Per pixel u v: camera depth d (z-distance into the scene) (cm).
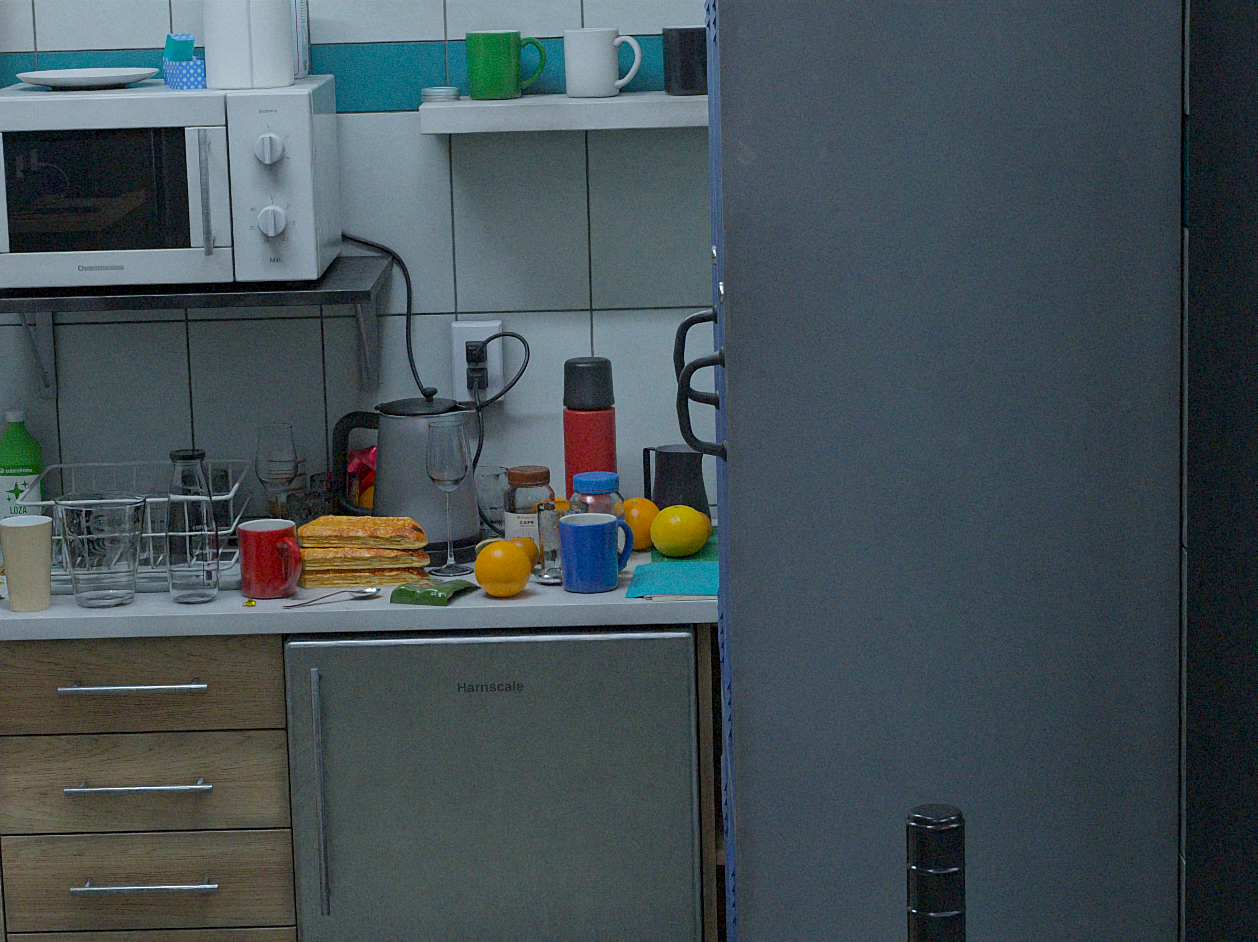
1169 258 293.6
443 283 473.1
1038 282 294.1
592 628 428.8
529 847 431.7
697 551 455.3
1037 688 301.1
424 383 475.9
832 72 290.7
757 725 302.0
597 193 470.5
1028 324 294.8
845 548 298.8
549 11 465.7
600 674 427.2
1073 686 301.1
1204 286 282.9
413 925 433.8
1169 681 300.9
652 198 470.6
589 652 426.6
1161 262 293.7
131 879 437.0
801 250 293.7
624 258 472.2
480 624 426.0
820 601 299.7
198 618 426.1
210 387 476.2
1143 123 291.4
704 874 438.4
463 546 453.7
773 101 291.2
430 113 449.3
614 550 432.1
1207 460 283.7
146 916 438.0
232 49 432.4
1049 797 303.1
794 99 291.2
